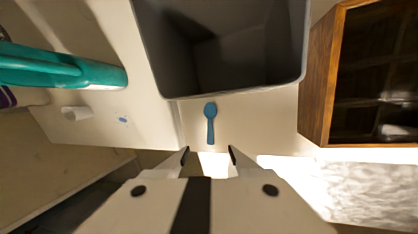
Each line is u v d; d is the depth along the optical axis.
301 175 0.448
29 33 0.354
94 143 0.482
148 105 0.343
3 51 0.181
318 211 0.490
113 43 0.299
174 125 0.354
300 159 0.426
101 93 0.371
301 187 0.468
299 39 0.100
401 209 0.403
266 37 0.211
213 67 0.257
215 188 0.051
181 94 0.192
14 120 0.907
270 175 0.068
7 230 0.865
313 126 0.198
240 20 0.192
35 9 0.318
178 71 0.189
